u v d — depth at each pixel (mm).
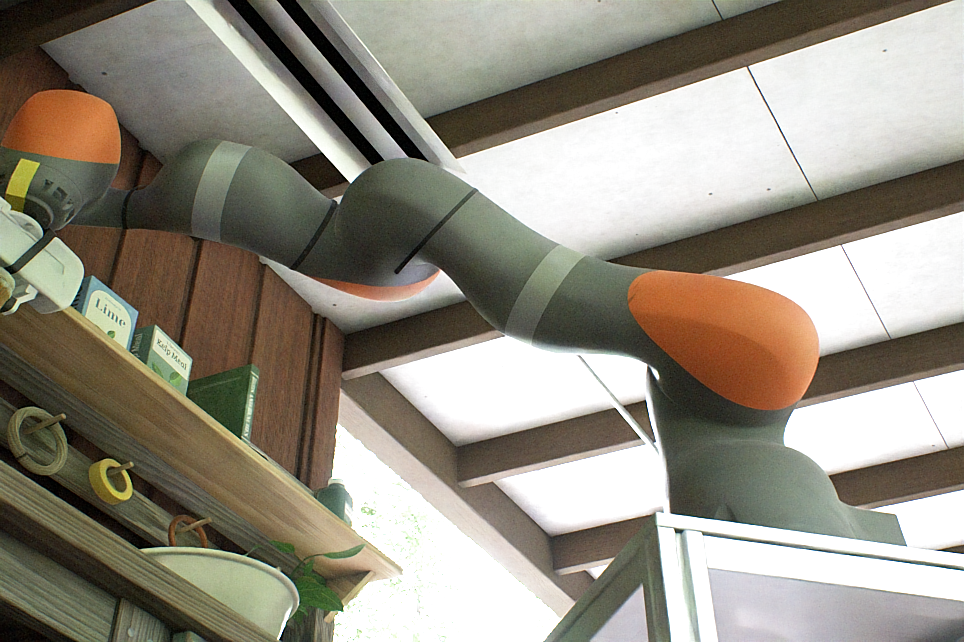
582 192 3103
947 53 2793
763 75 2834
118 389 2290
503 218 1608
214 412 2569
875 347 3543
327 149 2706
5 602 1241
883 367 3491
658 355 1527
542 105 2770
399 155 2771
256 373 2619
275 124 2929
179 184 1622
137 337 2438
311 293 3376
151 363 2393
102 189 1690
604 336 1553
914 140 2985
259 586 1558
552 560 4265
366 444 3591
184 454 2449
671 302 1522
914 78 2845
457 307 3391
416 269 1649
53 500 1287
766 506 1353
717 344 1491
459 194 1595
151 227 1692
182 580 1420
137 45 2755
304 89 2623
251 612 1539
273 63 2561
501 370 3635
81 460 2341
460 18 2710
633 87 2687
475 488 3926
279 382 3138
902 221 2995
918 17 2719
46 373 2253
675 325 1509
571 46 2769
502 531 3991
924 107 2909
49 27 2551
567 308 1567
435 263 1609
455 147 2803
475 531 3953
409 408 3718
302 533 2675
